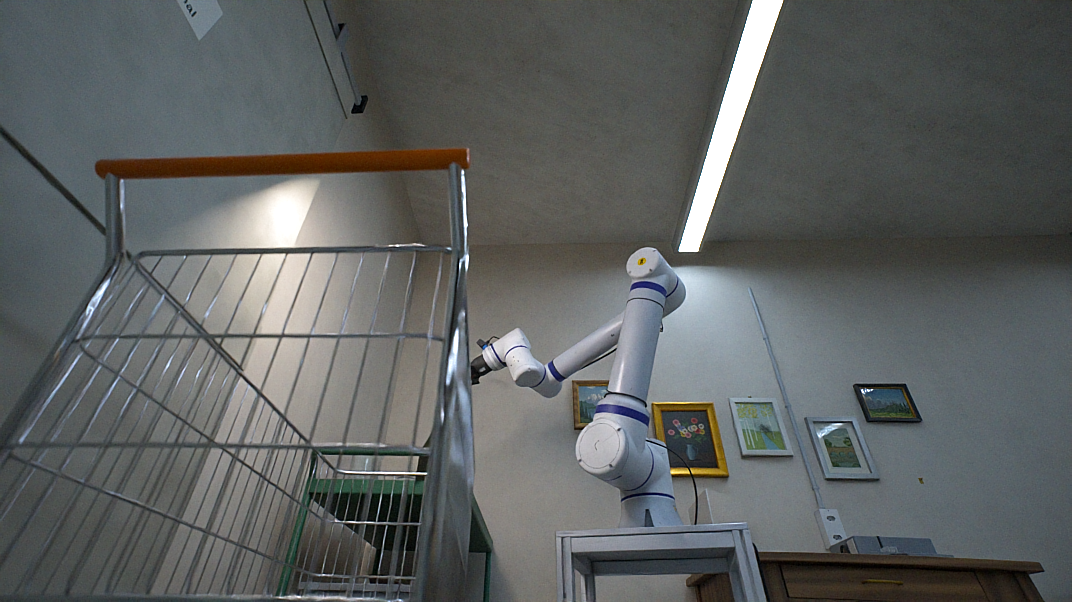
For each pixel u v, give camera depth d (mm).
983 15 2080
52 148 724
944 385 2479
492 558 2118
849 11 2074
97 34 809
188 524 812
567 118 2513
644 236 3156
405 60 2300
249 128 1219
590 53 2247
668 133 2561
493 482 2317
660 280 1597
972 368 2528
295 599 439
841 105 2405
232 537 1254
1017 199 2832
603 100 2428
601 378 2617
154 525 911
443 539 641
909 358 2581
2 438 567
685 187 2835
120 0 854
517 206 2992
